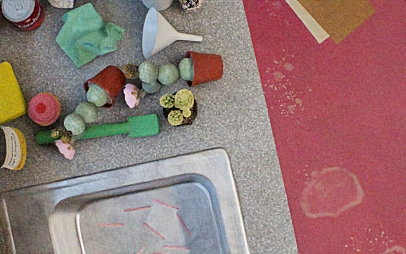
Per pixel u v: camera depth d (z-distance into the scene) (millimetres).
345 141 2141
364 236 2117
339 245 2115
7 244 1223
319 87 2155
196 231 1397
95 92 1180
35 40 1258
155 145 1241
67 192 1232
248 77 1251
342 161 2136
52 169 1238
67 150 1179
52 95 1221
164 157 1239
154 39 1249
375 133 2143
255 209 1231
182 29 1258
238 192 1234
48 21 1261
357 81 2157
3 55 1256
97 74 1201
